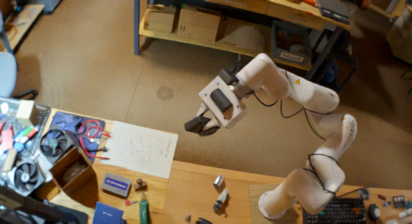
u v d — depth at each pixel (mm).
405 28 2897
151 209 1054
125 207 1036
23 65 2135
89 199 1018
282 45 2415
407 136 2569
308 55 2405
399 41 3069
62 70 2187
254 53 2390
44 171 1001
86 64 2266
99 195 1037
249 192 1155
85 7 2665
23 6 2339
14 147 1039
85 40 2410
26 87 2027
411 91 3022
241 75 816
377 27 3673
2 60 1576
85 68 2242
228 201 1130
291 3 1820
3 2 2103
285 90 834
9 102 1145
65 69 2199
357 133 2428
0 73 1521
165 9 2297
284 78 828
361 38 3339
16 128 1088
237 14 2634
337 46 2289
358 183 2145
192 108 2228
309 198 860
